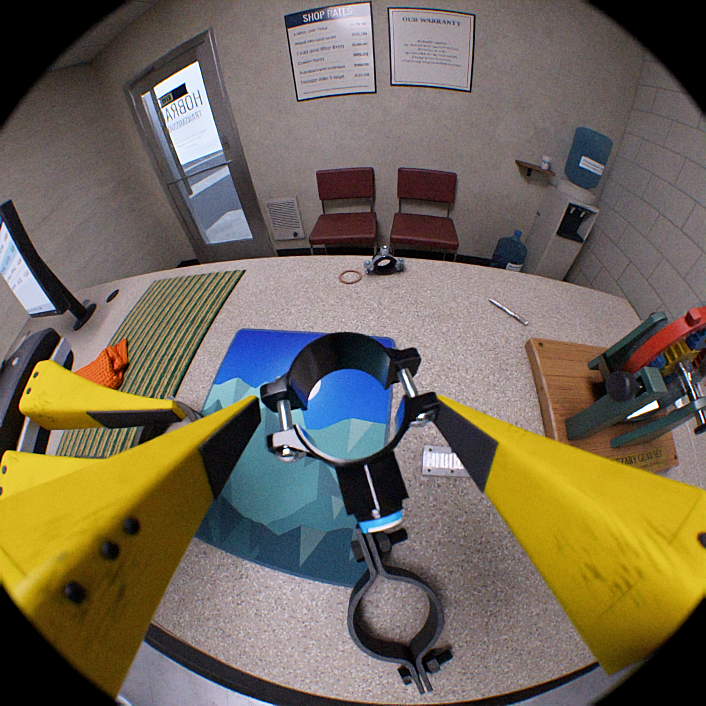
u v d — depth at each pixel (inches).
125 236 57.04
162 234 74.45
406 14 17.87
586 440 7.82
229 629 5.02
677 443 6.52
